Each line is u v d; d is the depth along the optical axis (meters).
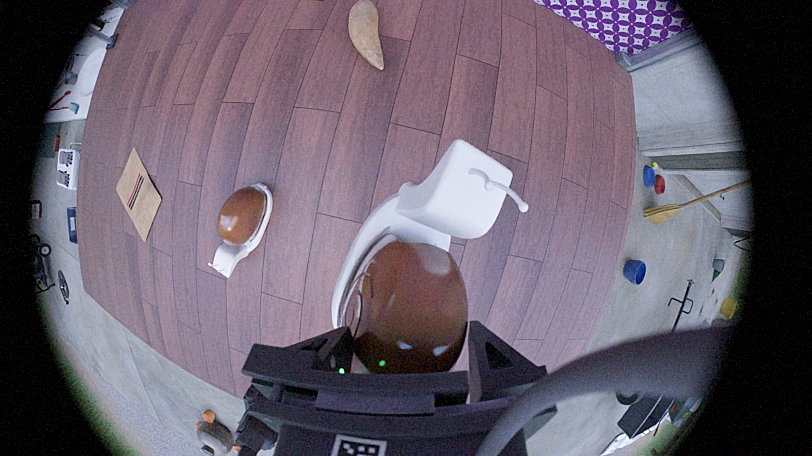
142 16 0.356
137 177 0.436
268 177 0.458
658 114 0.880
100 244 0.458
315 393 0.084
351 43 0.428
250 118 0.441
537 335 0.518
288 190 0.463
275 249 0.476
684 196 1.367
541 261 0.493
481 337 0.118
